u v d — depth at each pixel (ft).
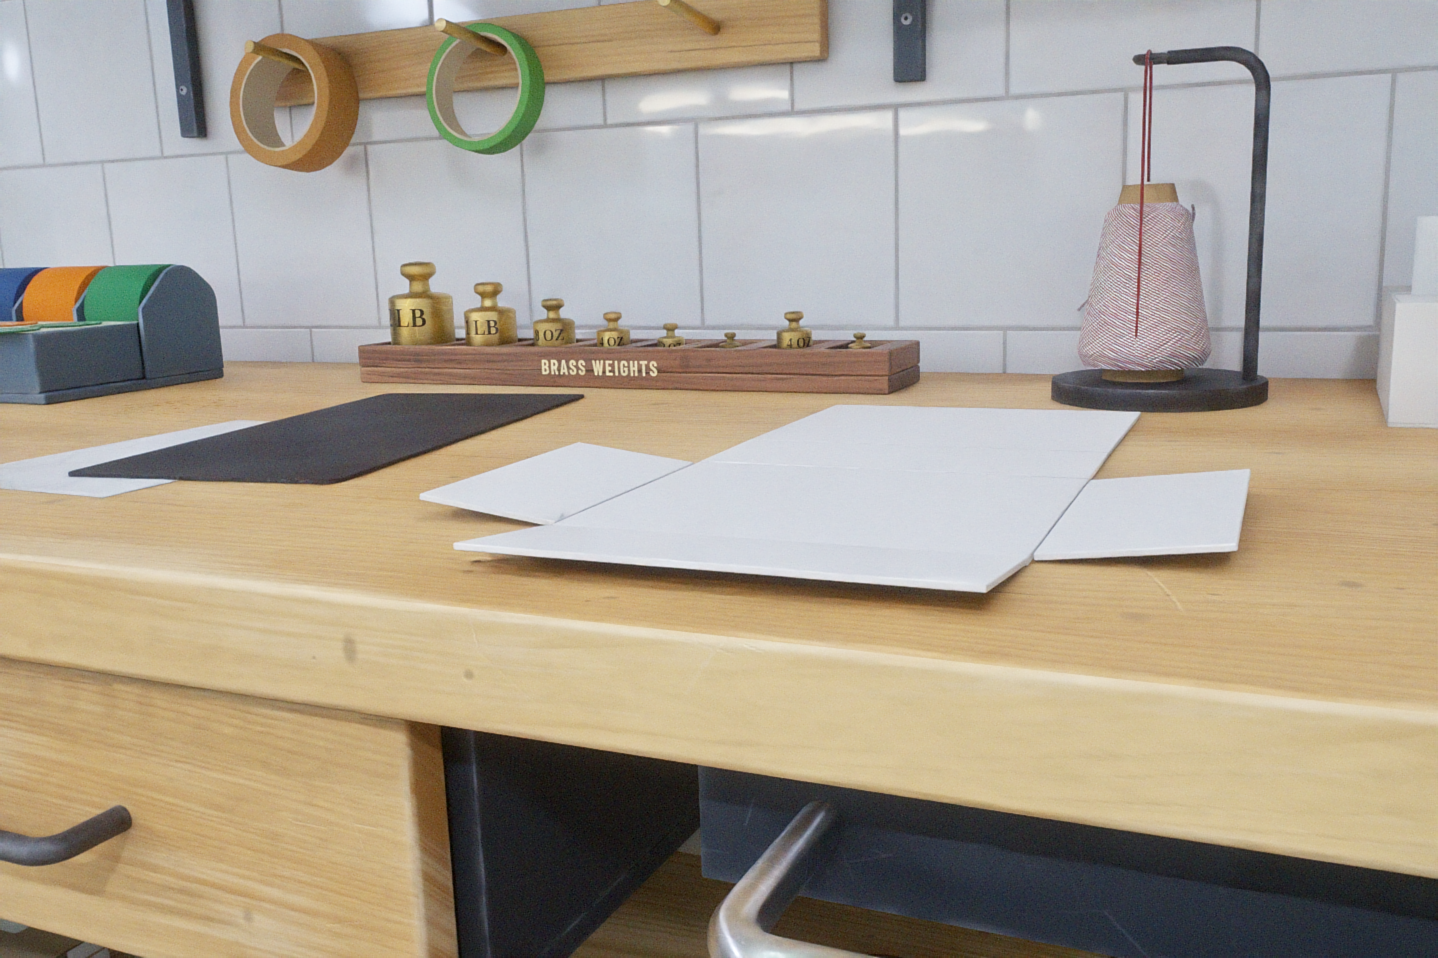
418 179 3.560
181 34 3.742
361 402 2.765
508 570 1.372
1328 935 1.068
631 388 2.905
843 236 3.095
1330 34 2.601
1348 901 1.056
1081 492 1.612
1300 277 2.707
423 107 3.510
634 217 3.312
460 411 2.572
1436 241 2.184
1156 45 2.736
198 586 1.391
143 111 3.920
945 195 2.977
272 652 1.363
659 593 1.267
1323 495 1.602
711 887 3.343
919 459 1.873
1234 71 2.684
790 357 2.730
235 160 3.810
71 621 1.484
